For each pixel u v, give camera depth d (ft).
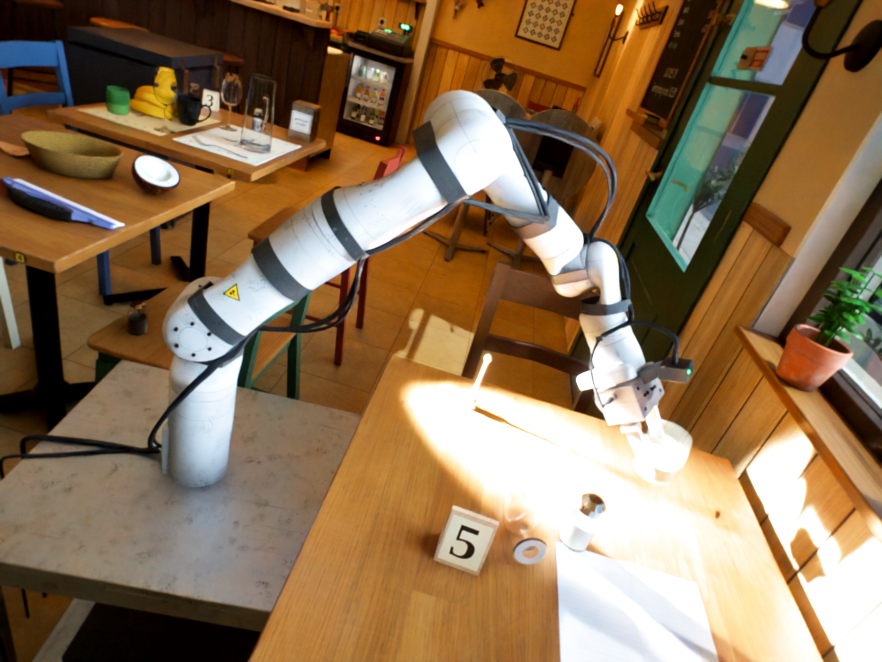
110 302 6.986
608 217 9.604
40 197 3.880
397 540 2.265
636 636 2.183
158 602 2.310
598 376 2.676
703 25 7.336
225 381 2.528
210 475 2.760
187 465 2.672
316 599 1.947
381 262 10.581
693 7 8.127
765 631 2.387
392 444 2.754
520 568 2.317
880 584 2.332
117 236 3.792
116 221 3.907
